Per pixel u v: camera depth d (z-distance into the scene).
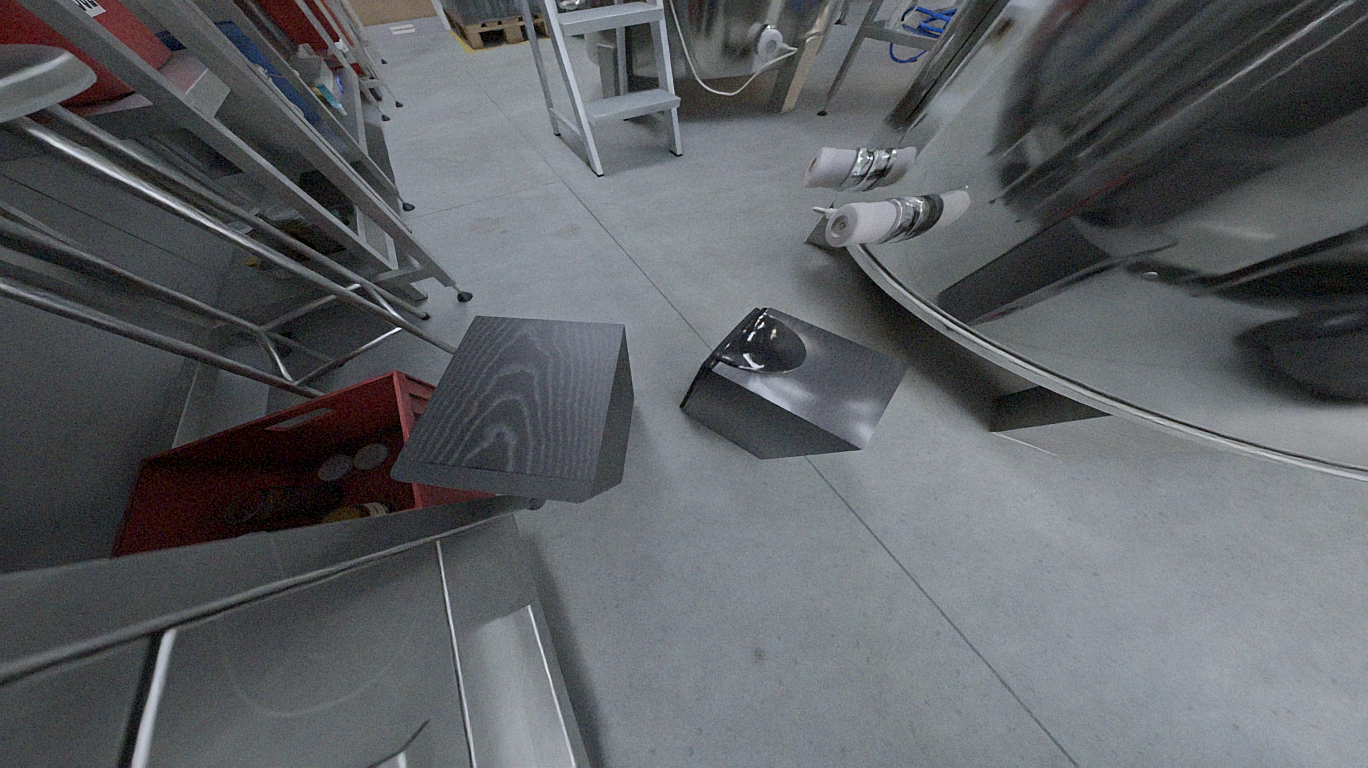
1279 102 0.230
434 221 1.101
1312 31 0.213
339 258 0.758
